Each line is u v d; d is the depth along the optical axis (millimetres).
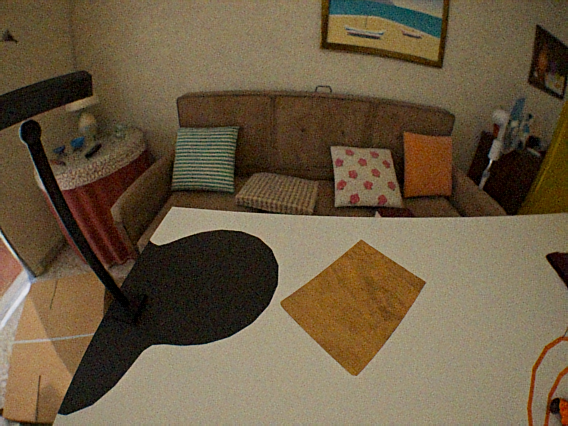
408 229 506
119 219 880
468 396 168
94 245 1097
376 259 429
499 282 331
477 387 175
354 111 1225
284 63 1296
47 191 175
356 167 1200
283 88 1380
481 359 211
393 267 408
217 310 333
